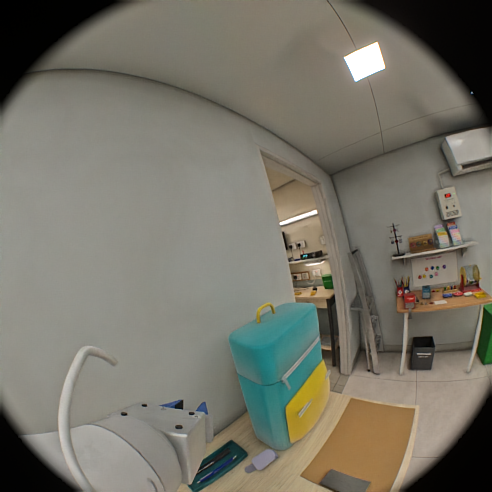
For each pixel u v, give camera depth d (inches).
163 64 14.51
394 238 52.90
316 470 7.93
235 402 18.38
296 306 19.00
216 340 18.51
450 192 30.58
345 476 6.02
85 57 7.44
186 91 20.76
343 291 54.57
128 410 4.14
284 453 11.12
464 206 28.70
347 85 20.99
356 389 44.63
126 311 12.96
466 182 25.81
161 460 2.04
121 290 13.00
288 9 7.27
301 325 14.91
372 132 36.51
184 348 15.86
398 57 9.86
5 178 5.58
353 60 14.50
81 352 2.02
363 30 7.59
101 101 11.88
